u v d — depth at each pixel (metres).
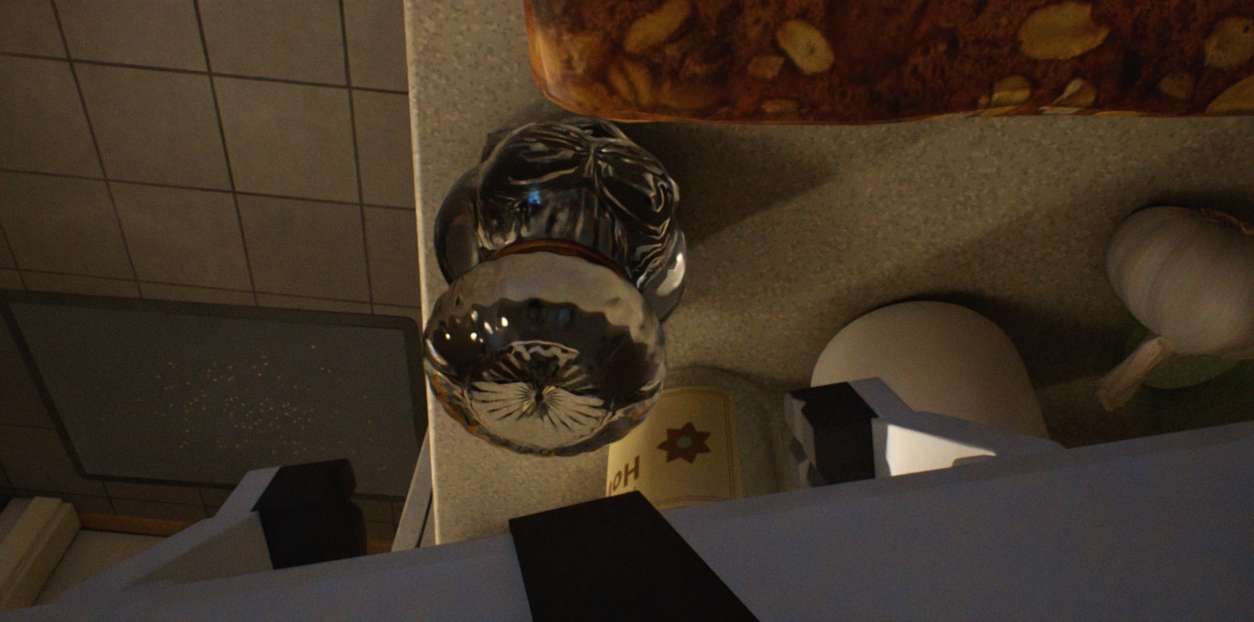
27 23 1.253
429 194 0.327
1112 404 0.308
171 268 1.505
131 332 1.589
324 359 1.606
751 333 0.360
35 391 1.701
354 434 1.721
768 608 0.072
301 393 1.661
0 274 1.531
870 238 0.330
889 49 0.153
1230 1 0.147
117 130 1.350
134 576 0.106
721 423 0.344
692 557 0.071
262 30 1.243
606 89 0.155
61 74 1.298
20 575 1.756
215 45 1.260
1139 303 0.296
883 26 0.151
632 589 0.067
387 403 1.666
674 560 0.071
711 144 0.309
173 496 1.872
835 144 0.307
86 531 1.939
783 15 0.148
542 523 0.088
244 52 1.264
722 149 0.310
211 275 1.510
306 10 1.222
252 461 1.783
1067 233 0.324
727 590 0.063
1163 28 0.149
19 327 1.597
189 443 1.760
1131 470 0.085
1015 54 0.153
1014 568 0.073
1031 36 0.151
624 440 0.356
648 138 0.309
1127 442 0.092
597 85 0.154
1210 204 0.314
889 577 0.074
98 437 1.762
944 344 0.314
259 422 1.714
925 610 0.070
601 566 0.073
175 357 1.621
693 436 0.338
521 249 0.262
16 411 1.737
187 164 1.380
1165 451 0.087
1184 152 0.303
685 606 0.062
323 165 1.369
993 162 0.308
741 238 0.332
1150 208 0.304
